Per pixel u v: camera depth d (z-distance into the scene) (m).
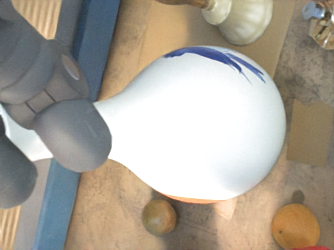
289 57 0.552
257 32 0.573
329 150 0.518
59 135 0.142
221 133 0.443
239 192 0.495
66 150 0.144
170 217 0.654
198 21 0.651
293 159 0.549
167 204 0.665
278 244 0.565
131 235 0.756
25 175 0.146
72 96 0.141
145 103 0.434
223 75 0.458
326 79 0.520
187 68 0.460
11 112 0.140
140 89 0.446
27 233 0.850
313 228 0.521
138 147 0.430
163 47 0.700
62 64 0.141
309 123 0.535
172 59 0.476
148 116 0.430
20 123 0.143
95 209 0.824
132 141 0.425
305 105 0.538
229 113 0.446
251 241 0.592
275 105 0.482
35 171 0.158
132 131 0.423
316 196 0.530
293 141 0.549
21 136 0.352
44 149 0.375
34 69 0.131
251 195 0.592
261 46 0.578
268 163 0.486
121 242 0.774
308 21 0.535
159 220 0.651
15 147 0.148
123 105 0.428
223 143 0.445
